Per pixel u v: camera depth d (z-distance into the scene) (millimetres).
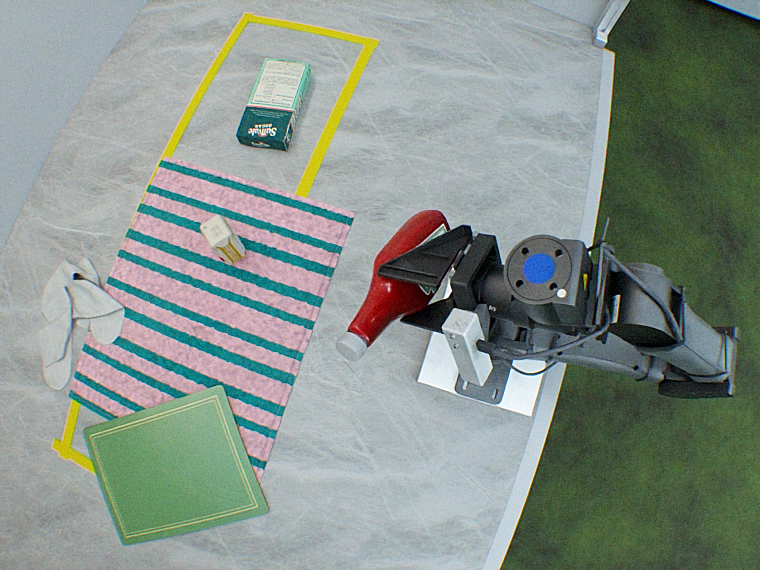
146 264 748
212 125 819
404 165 814
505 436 714
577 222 805
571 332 442
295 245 768
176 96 834
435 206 798
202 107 829
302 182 798
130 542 631
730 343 467
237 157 805
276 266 758
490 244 468
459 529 675
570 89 877
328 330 742
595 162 841
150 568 628
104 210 772
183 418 686
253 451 688
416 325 545
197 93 836
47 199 772
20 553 615
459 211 798
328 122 828
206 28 879
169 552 638
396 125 833
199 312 734
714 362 445
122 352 711
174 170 791
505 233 793
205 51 863
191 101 831
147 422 681
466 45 889
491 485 694
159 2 901
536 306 366
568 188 820
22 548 617
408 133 830
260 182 795
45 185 779
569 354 577
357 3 906
